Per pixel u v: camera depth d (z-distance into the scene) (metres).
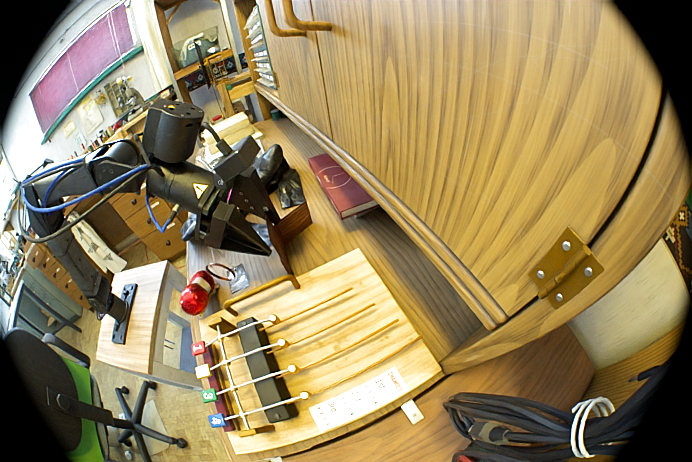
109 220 1.244
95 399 0.274
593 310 0.198
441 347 0.261
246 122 0.712
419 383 0.220
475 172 0.097
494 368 0.236
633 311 0.103
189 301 0.271
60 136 0.536
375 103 0.147
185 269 1.252
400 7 0.073
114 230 1.325
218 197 0.236
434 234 0.161
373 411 0.205
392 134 0.149
